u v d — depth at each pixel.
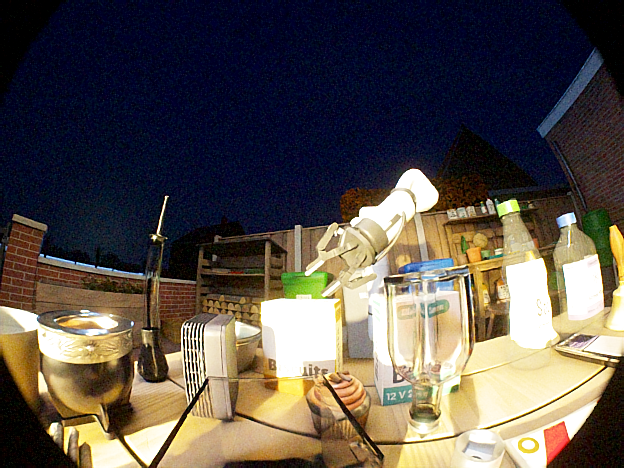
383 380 0.150
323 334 0.193
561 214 1.288
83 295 0.750
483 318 1.095
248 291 2.432
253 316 1.924
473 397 0.104
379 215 0.327
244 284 2.485
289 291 1.694
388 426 0.105
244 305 1.999
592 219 0.763
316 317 0.201
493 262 1.205
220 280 2.636
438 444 0.066
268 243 2.059
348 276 0.312
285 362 0.192
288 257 2.459
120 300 1.065
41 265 0.556
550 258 1.255
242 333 0.324
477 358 0.176
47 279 0.590
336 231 0.335
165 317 1.789
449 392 0.127
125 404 0.077
